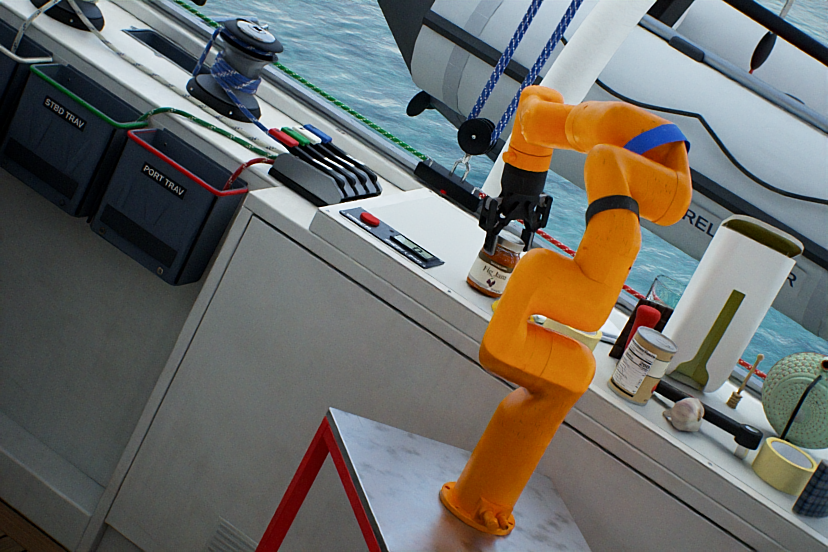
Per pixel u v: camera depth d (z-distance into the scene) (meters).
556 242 4.033
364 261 3.649
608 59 4.278
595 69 4.257
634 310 3.653
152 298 3.979
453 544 3.093
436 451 3.368
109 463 4.064
